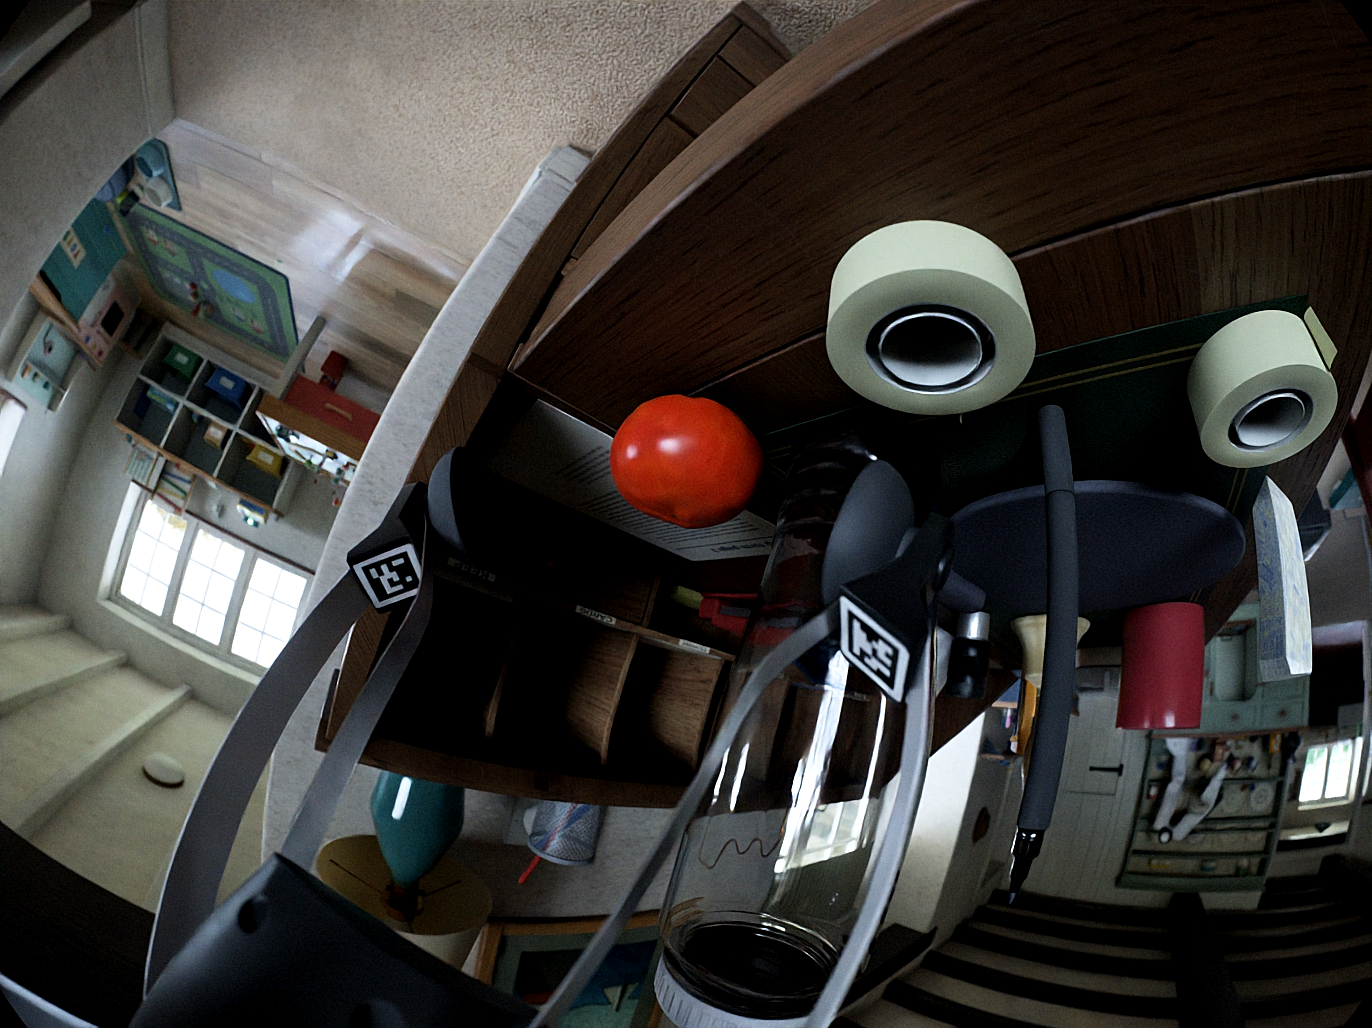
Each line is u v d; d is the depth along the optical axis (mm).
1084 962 1084
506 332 200
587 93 631
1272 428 64
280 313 1486
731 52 367
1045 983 1000
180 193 744
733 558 400
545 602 475
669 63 556
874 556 100
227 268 1178
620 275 132
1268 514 86
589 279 140
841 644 96
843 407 167
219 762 54
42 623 882
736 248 113
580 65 573
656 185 141
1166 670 215
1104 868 1838
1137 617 255
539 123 702
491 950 490
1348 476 444
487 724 430
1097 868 1881
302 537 2576
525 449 282
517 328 204
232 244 1048
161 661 1739
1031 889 2189
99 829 448
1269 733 1073
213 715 1865
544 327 173
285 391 1426
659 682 703
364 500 526
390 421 555
